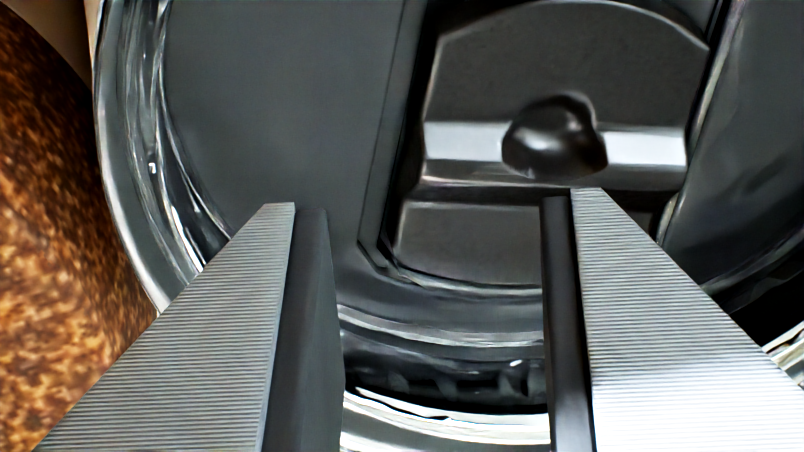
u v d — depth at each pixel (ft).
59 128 0.480
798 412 0.290
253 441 0.294
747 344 0.308
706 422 0.289
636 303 0.321
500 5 0.466
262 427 0.302
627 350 0.309
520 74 0.479
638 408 0.294
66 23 0.531
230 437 0.295
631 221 0.346
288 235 0.351
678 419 0.291
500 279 0.529
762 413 0.290
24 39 0.492
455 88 0.479
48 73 0.492
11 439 0.479
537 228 0.518
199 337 0.321
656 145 0.499
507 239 0.519
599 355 0.308
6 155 0.451
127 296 0.490
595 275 0.330
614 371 0.303
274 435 0.301
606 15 0.471
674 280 0.327
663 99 0.494
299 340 0.323
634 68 0.485
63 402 0.475
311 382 0.321
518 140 0.496
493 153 0.486
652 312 0.318
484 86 0.480
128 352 0.319
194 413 0.301
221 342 0.320
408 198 0.499
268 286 0.335
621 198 0.509
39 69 0.488
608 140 0.496
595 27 0.473
